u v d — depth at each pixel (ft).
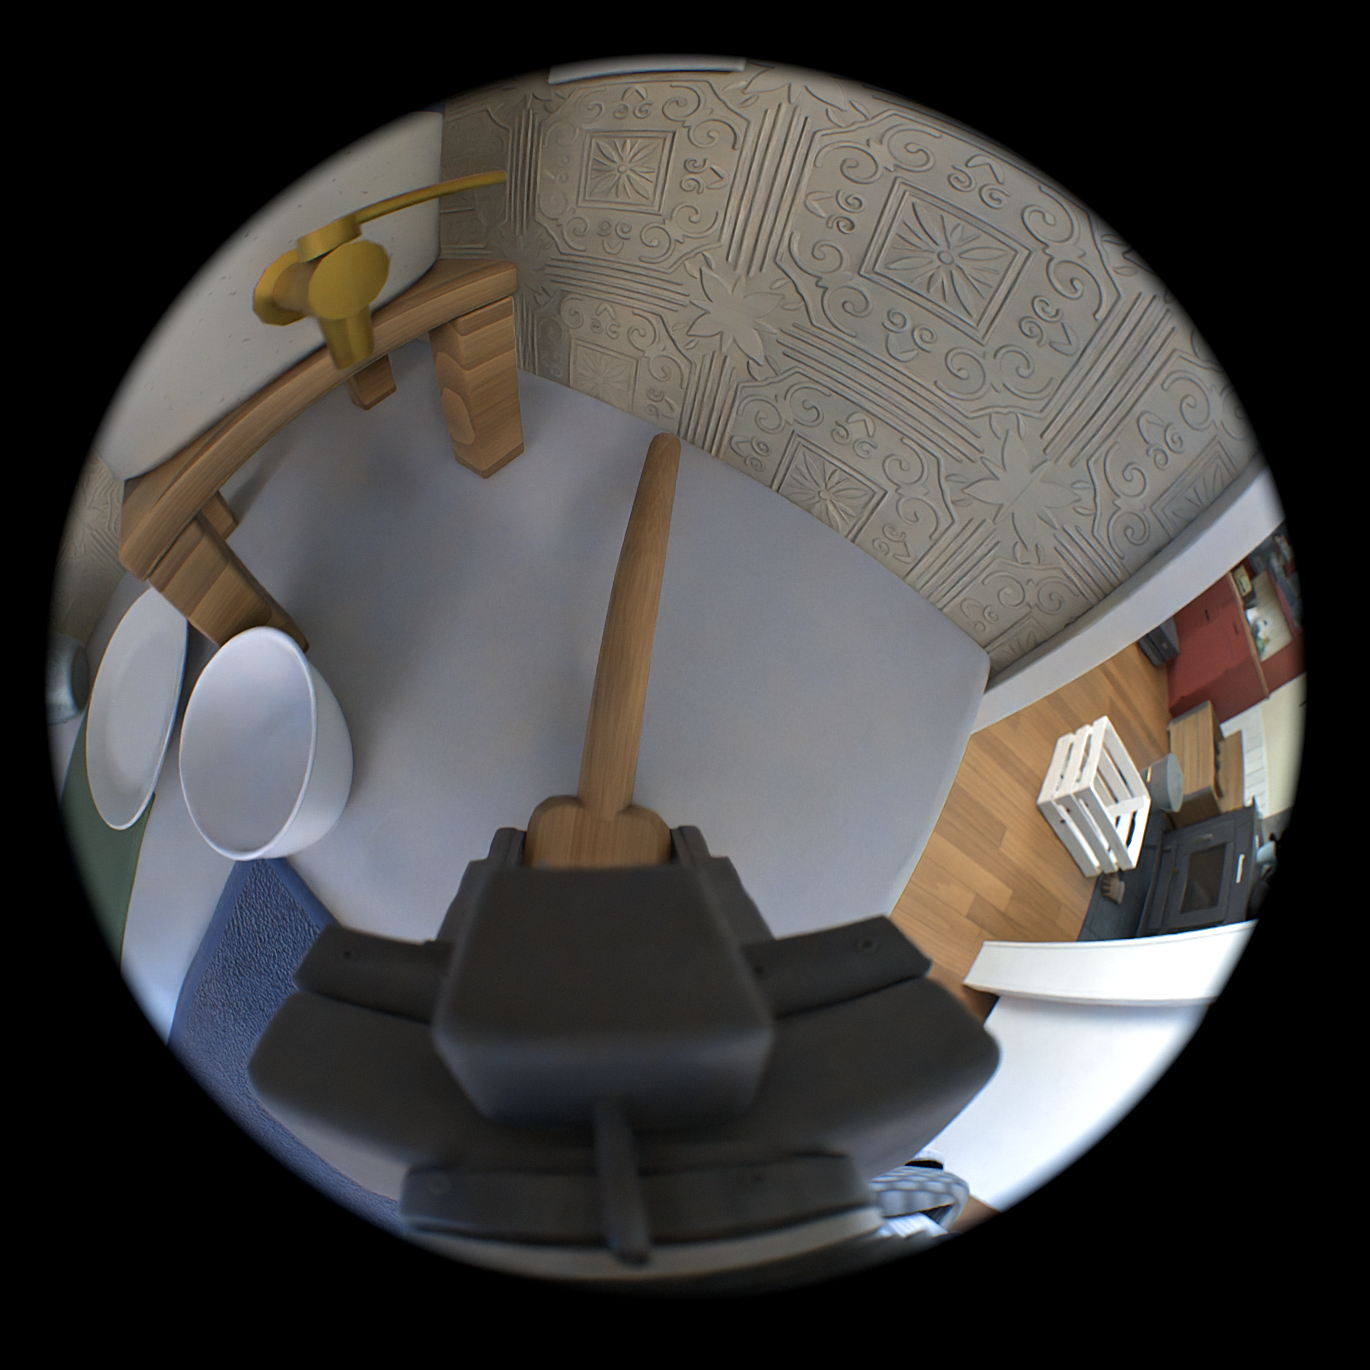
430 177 0.215
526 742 0.601
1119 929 3.328
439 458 0.778
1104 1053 1.120
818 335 0.526
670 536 0.760
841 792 0.633
